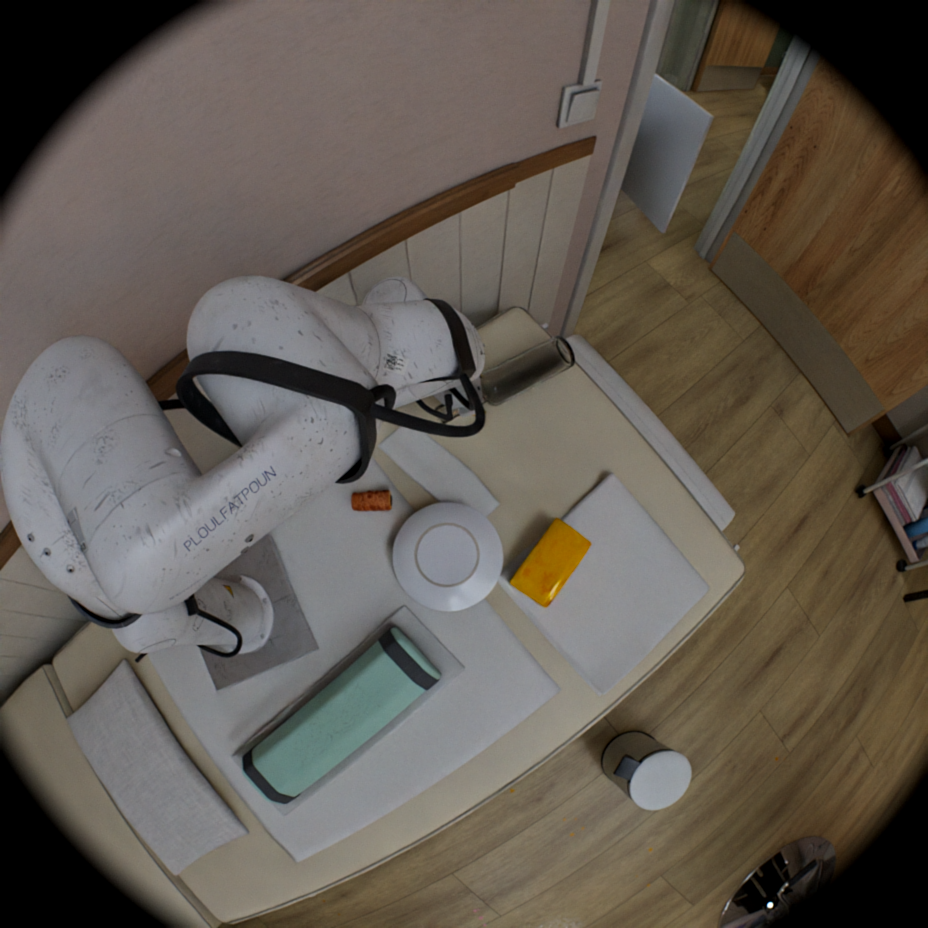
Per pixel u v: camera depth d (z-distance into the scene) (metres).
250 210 0.429
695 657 1.324
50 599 0.632
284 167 0.410
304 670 0.681
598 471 0.782
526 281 0.961
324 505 0.759
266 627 0.673
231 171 0.370
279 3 0.232
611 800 1.191
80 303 0.352
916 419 1.323
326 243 0.550
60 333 0.355
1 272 0.245
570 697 0.677
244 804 0.605
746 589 1.386
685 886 1.066
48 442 0.182
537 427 0.804
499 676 0.685
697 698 1.285
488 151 0.574
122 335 0.429
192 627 0.467
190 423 0.632
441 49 0.377
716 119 2.221
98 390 0.196
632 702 1.287
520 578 0.680
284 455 0.223
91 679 0.648
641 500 0.769
